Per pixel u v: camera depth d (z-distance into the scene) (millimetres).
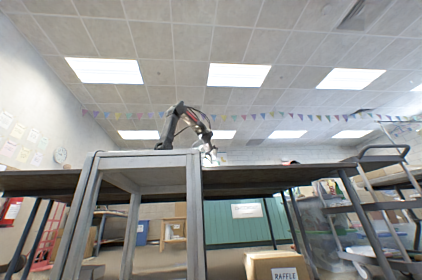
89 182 447
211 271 1681
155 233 4778
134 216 790
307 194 4276
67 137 3281
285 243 3155
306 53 2890
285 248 2727
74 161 3485
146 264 2157
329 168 1050
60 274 359
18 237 2310
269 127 5155
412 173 1322
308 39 2664
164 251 3148
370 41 2752
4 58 2141
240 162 6071
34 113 2564
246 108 4218
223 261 2077
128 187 705
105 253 3329
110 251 3578
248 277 1190
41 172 863
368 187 1166
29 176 877
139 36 2486
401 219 4877
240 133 5406
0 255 2084
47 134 2804
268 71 3188
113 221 4832
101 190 1180
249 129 5199
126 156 493
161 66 2974
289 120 4846
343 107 4400
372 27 2546
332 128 5425
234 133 5373
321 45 2769
